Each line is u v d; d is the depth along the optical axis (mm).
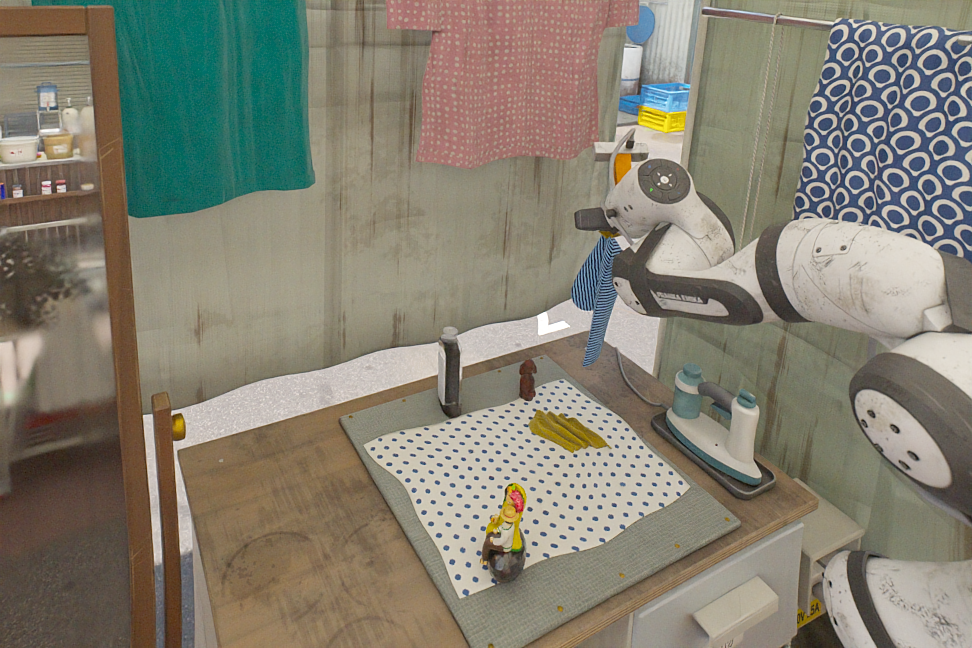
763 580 1088
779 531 1097
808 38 1242
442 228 1456
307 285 1334
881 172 1029
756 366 1385
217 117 1014
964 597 648
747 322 749
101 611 892
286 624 870
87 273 828
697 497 1084
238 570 942
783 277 701
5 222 779
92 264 829
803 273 675
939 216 969
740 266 751
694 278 803
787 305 707
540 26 1281
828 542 1176
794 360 1312
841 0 1183
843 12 1181
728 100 1407
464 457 1158
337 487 1099
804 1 1242
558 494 1082
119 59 940
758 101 1341
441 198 1437
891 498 1179
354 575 941
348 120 1304
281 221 1286
